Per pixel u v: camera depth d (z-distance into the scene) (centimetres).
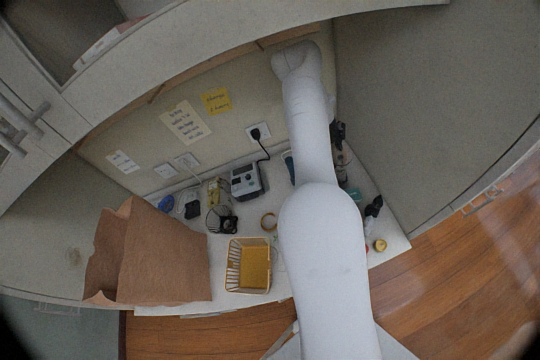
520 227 75.4
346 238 14.4
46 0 10.7
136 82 14.3
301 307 13.5
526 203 81.3
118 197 67.3
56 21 13.0
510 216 83.9
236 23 13.3
